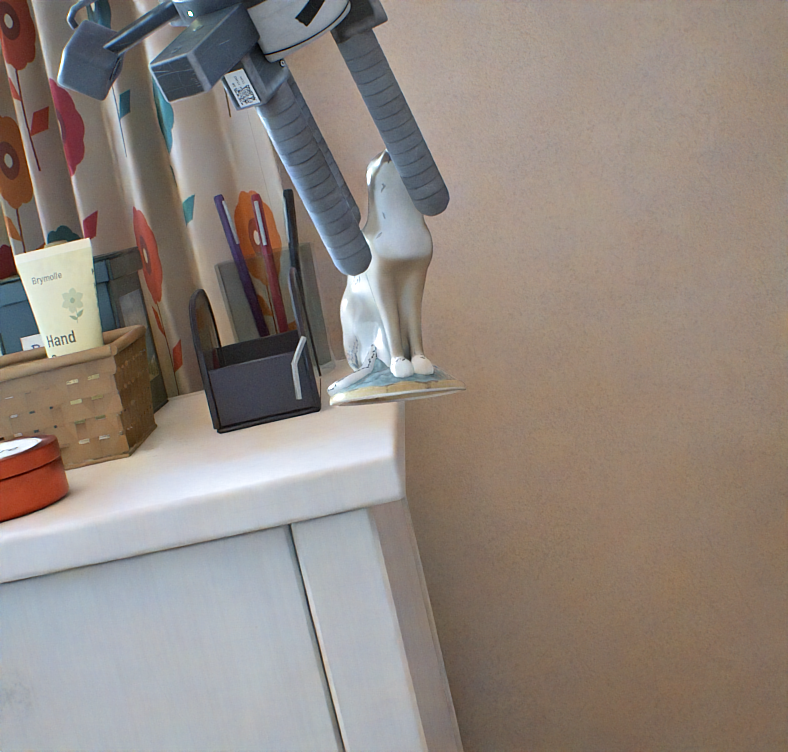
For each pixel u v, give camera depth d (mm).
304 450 878
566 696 1426
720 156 1355
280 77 634
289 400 1009
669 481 1396
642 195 1361
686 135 1353
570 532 1404
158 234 1278
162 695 843
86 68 662
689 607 1413
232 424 1010
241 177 1311
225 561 831
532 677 1424
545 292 1374
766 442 1390
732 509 1399
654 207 1362
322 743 845
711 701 1425
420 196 687
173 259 1305
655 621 1415
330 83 1351
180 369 1273
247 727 845
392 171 702
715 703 1426
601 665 1421
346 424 936
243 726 844
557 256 1370
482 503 1401
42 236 1327
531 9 1340
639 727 1430
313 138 650
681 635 1417
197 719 844
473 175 1361
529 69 1347
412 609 1050
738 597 1411
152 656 840
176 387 1295
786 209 1361
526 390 1386
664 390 1385
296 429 960
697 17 1338
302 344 1000
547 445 1393
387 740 841
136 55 1302
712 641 1417
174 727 845
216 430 1031
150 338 1222
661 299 1374
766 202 1360
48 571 819
